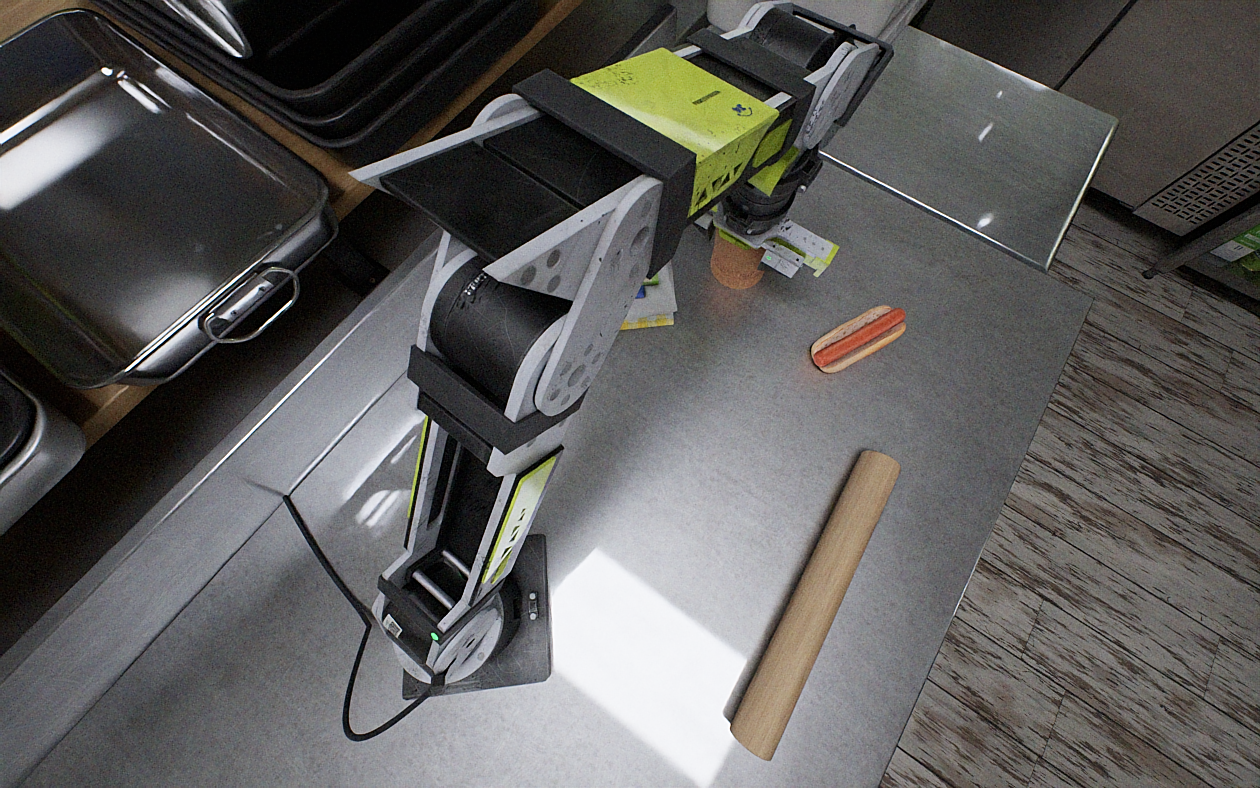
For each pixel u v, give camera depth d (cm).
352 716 43.9
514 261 12.5
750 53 23.5
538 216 13.8
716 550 49.0
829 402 54.4
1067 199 63.7
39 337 36.2
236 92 43.6
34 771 42.2
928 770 114.8
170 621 46.3
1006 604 126.9
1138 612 126.8
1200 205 140.8
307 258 42.5
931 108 68.6
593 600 47.3
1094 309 156.1
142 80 49.3
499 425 18.8
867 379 55.3
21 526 48.8
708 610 47.2
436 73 44.8
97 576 38.2
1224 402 146.3
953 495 51.2
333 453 51.7
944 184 64.2
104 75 49.3
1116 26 121.4
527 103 16.8
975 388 55.2
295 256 41.2
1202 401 146.3
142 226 44.2
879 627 46.9
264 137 41.6
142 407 53.0
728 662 45.8
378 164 13.5
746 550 49.1
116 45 47.7
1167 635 125.1
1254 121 120.8
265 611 46.6
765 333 57.0
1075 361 150.0
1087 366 149.5
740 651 46.1
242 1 33.5
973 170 65.1
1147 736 117.7
